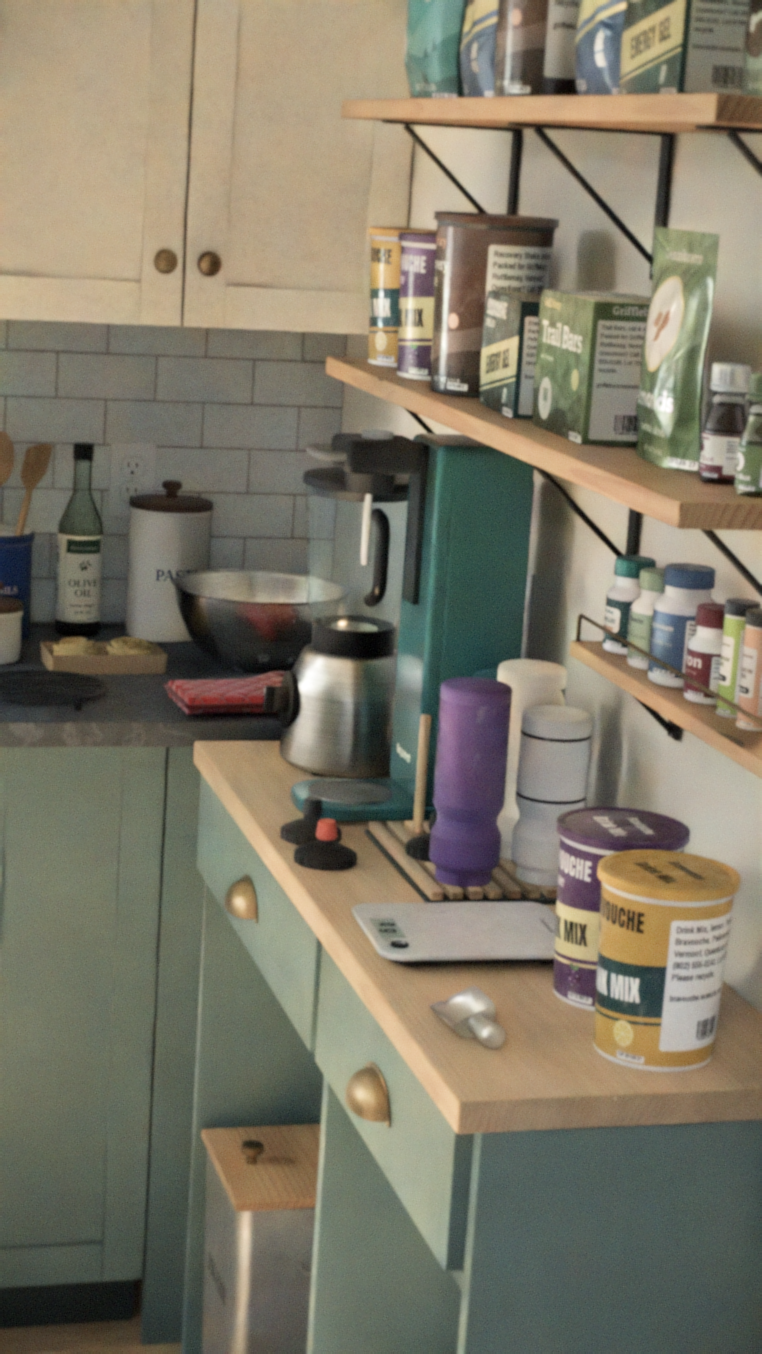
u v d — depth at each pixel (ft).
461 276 8.512
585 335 7.295
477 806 8.092
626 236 8.074
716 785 7.652
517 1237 6.610
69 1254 10.853
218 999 10.371
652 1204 6.695
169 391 12.089
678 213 7.980
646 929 6.663
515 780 8.442
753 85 6.386
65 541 11.821
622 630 7.916
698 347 6.768
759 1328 6.877
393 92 10.972
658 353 6.914
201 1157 10.519
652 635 7.522
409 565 9.069
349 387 12.208
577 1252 6.669
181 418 12.135
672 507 6.275
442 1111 6.606
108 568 12.215
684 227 7.929
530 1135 6.548
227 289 10.984
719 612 7.227
